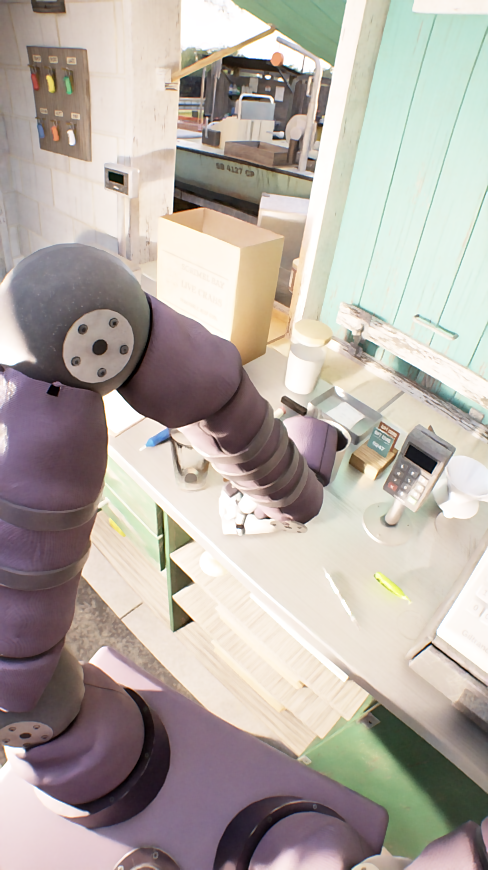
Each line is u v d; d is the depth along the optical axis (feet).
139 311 0.814
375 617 2.469
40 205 6.627
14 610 0.920
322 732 3.383
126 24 3.678
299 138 10.305
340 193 3.620
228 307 3.577
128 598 5.423
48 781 1.187
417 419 3.882
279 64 9.624
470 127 2.709
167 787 1.502
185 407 1.003
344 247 3.962
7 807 1.374
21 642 0.960
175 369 0.930
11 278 0.734
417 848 2.917
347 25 2.661
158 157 4.808
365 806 1.518
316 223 3.707
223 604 3.383
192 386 0.976
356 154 3.414
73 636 4.919
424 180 3.142
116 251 5.606
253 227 3.692
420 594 2.606
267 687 3.641
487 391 3.551
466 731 1.998
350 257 3.970
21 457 0.791
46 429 0.781
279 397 3.859
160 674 4.755
